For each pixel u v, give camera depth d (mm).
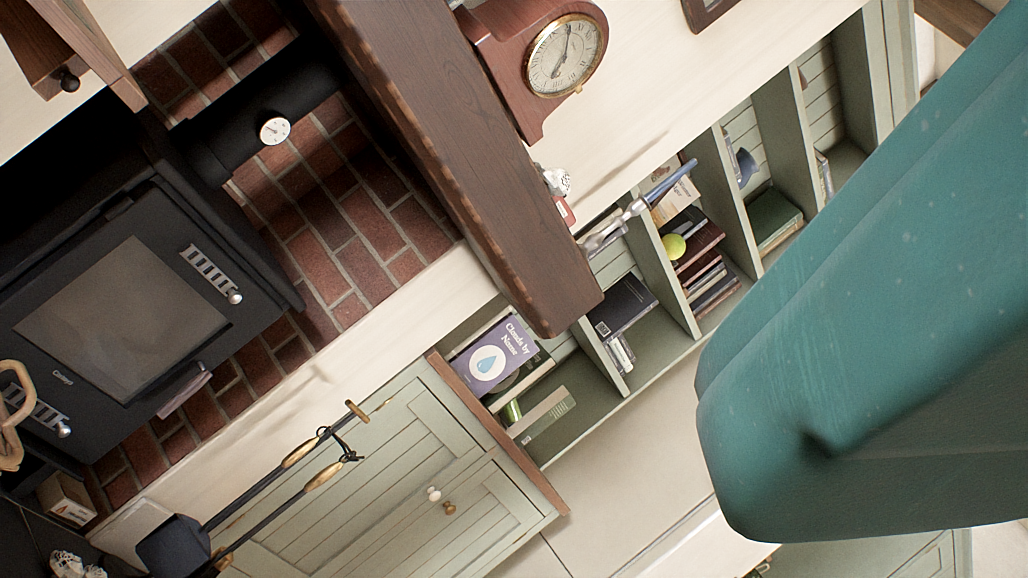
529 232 2368
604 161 2658
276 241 2738
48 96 1362
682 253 3423
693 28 2499
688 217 3525
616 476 3803
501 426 3216
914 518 89
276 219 2769
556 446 3737
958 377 61
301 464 2763
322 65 2296
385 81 1918
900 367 63
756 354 75
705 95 2705
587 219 2762
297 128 2638
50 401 2188
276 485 2763
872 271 65
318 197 2760
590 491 3807
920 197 61
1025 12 57
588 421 3743
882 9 3135
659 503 3717
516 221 2324
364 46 1848
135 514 2526
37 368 2121
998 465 83
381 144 2776
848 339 67
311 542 3011
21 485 2342
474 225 2274
